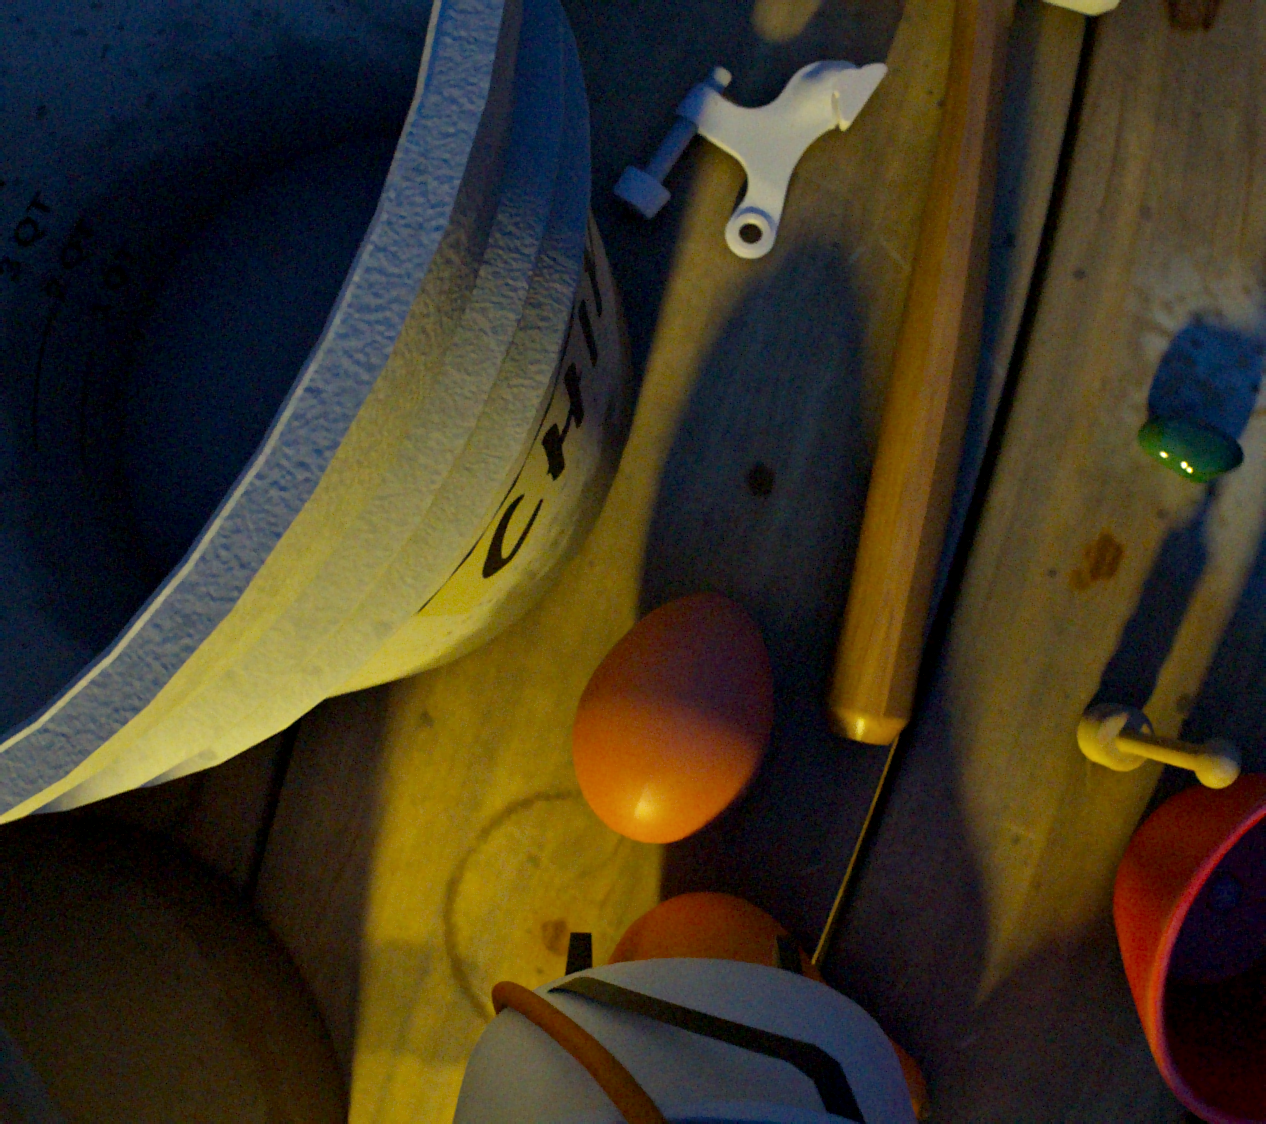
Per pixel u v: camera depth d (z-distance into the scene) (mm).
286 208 385
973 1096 329
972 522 361
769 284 360
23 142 288
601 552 363
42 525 327
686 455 360
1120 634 333
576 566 364
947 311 310
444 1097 358
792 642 350
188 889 347
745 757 304
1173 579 331
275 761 379
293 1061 329
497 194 154
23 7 246
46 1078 214
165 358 390
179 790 383
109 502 373
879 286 353
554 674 362
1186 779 325
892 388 323
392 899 366
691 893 322
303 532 128
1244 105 335
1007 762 336
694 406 361
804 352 356
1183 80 339
